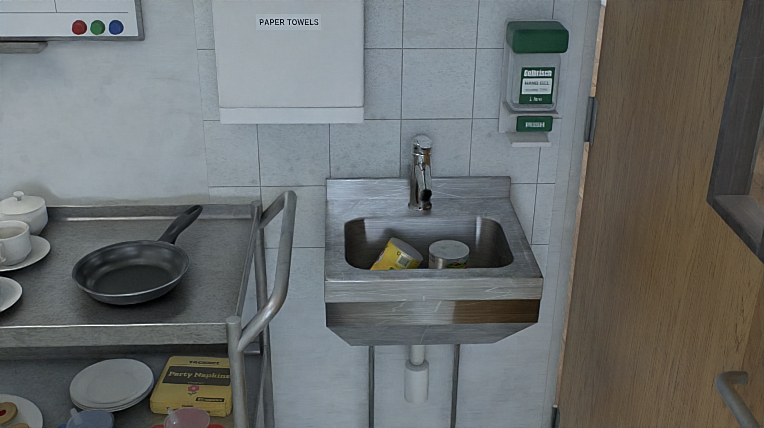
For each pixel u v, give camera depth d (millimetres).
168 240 1652
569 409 2038
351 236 1793
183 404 1767
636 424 1572
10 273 1607
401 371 2094
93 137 1801
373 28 1730
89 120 1785
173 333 1412
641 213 1532
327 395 2114
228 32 1609
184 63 1743
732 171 1211
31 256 1658
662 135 1428
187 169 1842
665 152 1416
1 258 1590
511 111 1745
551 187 1901
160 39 1720
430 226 1813
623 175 1628
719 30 1209
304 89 1664
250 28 1608
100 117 1783
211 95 1774
